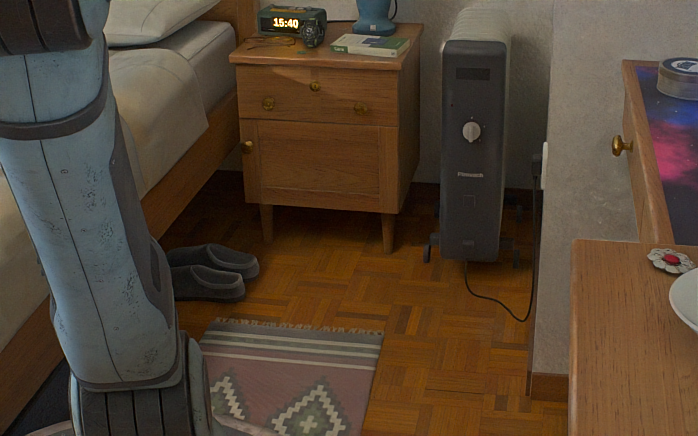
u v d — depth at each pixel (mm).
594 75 1708
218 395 2023
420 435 1905
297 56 2376
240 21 2697
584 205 1814
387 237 2585
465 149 2276
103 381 856
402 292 2427
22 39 503
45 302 1609
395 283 2469
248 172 2534
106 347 794
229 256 2535
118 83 2007
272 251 2636
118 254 715
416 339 2229
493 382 2067
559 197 1816
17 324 1487
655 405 560
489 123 2240
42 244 688
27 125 578
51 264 708
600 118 1738
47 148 596
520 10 2619
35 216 656
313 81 2392
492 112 2227
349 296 2412
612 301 672
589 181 1792
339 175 2495
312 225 2780
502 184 2467
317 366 2122
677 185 1136
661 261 713
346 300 2395
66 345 805
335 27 2627
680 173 1169
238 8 2682
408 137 2579
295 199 2540
